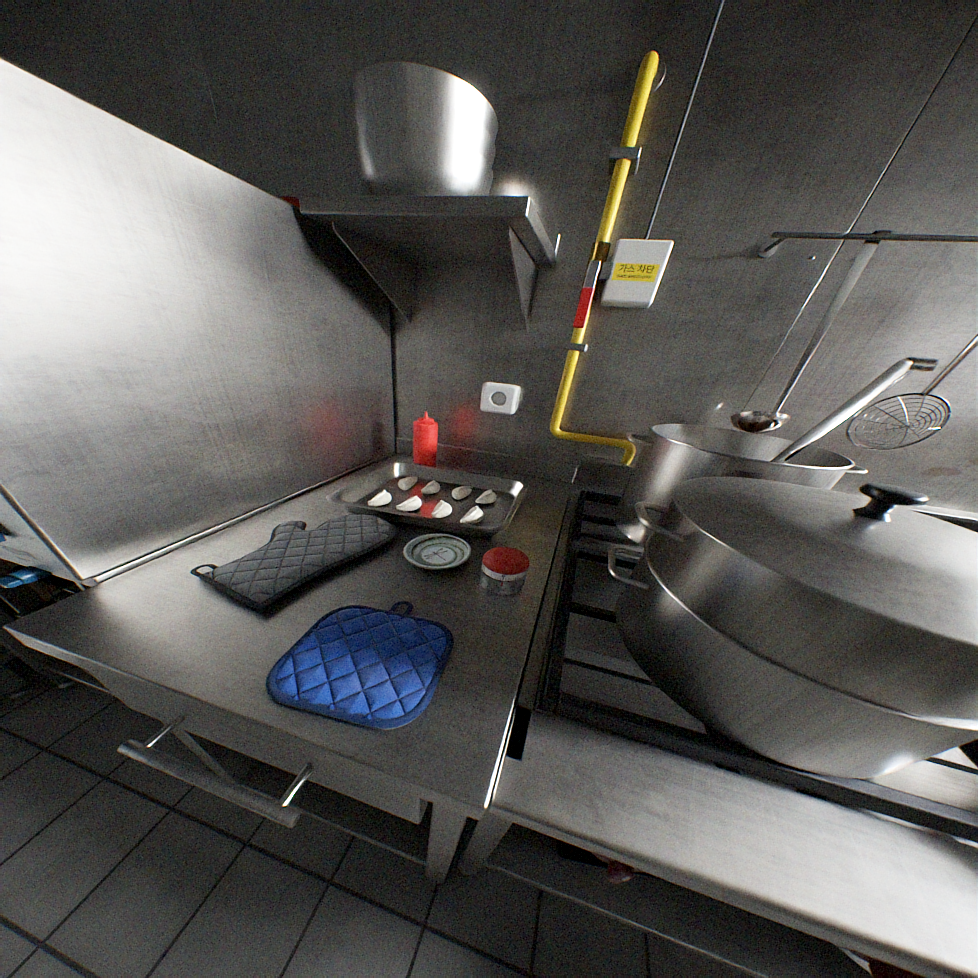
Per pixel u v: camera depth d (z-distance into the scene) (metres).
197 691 0.287
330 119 0.605
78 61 0.659
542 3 0.474
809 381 0.626
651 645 0.328
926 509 0.661
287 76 0.589
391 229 0.506
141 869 0.649
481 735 0.274
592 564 0.830
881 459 0.662
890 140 0.459
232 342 0.454
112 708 0.910
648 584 0.339
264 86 0.604
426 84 0.395
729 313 0.603
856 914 0.217
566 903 0.657
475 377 0.789
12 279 0.278
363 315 0.672
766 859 0.238
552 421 0.748
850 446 0.664
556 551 0.592
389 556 0.492
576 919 0.639
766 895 0.221
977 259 0.495
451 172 0.450
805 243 0.532
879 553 0.223
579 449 0.817
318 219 0.493
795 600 0.216
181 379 0.411
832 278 0.545
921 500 0.247
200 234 0.387
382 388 0.805
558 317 0.678
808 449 0.563
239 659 0.318
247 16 0.561
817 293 0.559
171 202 0.355
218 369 0.448
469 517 0.595
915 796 0.262
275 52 0.576
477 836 0.488
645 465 0.562
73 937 0.571
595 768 0.281
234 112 0.637
